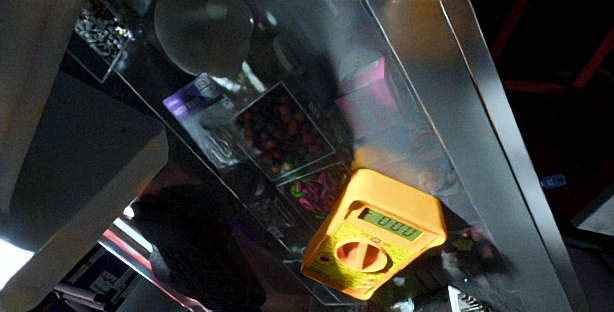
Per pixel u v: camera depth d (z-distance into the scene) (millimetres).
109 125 217
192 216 1322
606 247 1088
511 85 865
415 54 162
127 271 1665
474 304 257
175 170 1879
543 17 849
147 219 314
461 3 136
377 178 206
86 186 187
